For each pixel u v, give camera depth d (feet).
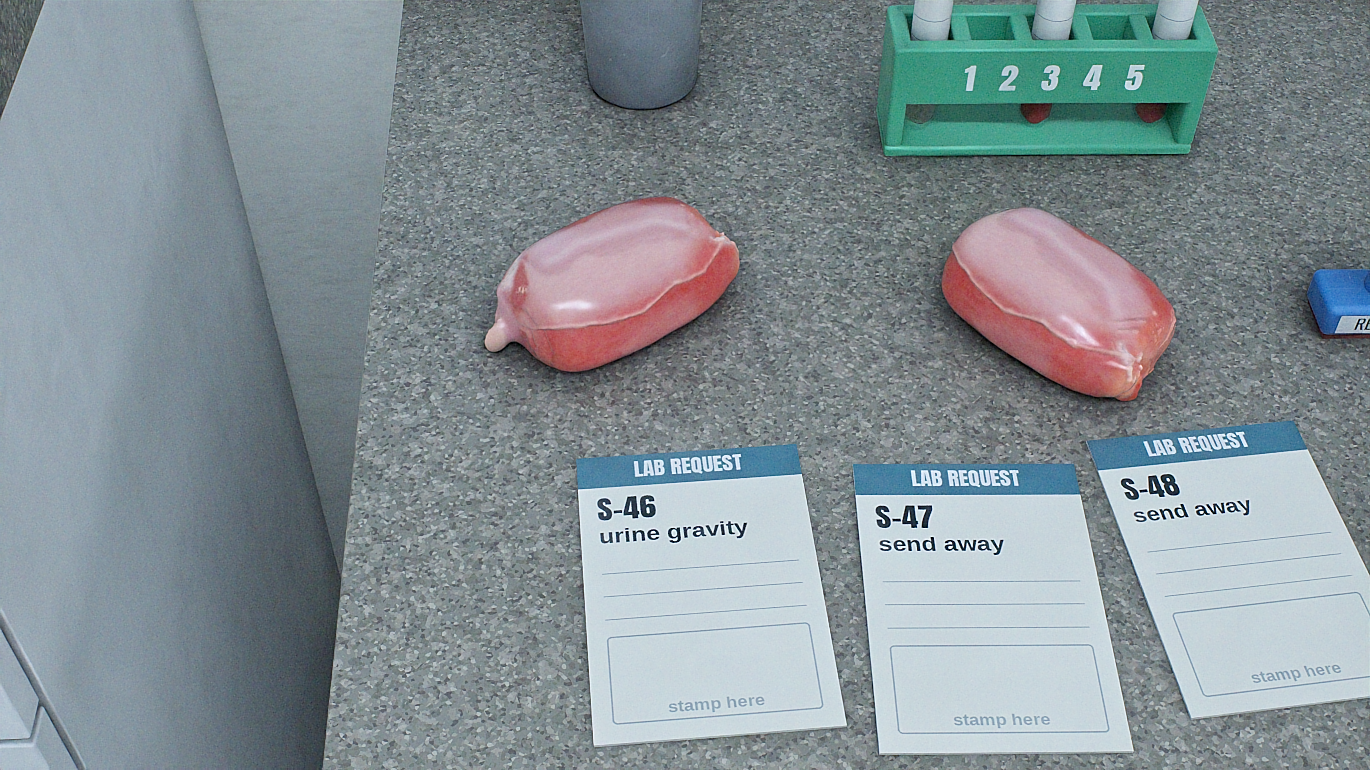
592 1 2.403
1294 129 2.512
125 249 2.430
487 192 2.401
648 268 2.113
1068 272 2.095
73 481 2.158
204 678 2.784
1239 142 2.489
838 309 2.239
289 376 3.614
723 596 1.911
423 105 2.540
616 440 2.077
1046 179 2.426
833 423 2.098
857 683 1.835
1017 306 2.104
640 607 1.900
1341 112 2.542
